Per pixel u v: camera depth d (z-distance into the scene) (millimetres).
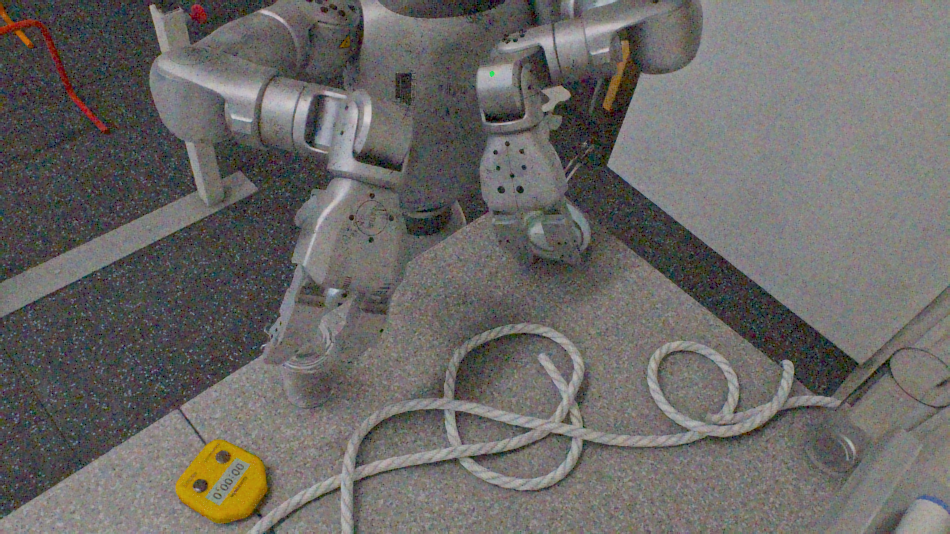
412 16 747
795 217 1870
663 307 834
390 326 772
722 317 1991
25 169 2011
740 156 1907
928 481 320
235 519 624
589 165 2309
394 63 761
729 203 2008
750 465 723
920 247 1660
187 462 655
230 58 595
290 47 680
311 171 2142
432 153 875
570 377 760
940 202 1579
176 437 668
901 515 308
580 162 2311
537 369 761
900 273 1727
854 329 1899
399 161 554
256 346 1756
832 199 1767
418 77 776
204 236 1944
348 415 702
